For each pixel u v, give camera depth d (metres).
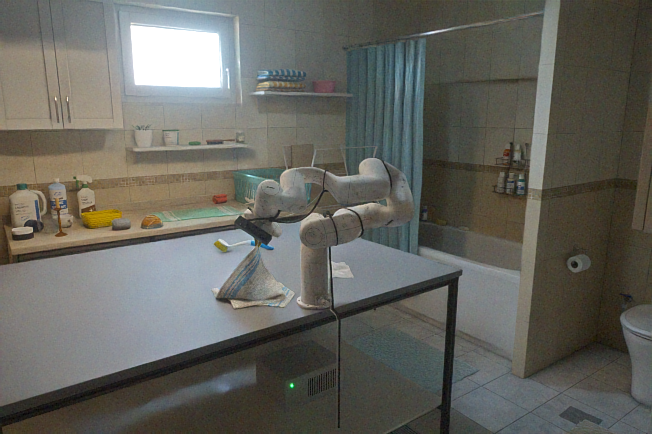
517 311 2.787
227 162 3.418
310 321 1.589
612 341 3.192
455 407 2.537
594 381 2.786
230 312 1.599
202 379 2.375
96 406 2.154
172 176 3.208
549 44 2.444
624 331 2.537
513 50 3.509
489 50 3.668
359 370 2.461
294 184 1.450
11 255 2.315
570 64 2.524
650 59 2.817
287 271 2.017
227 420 2.058
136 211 3.041
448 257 3.282
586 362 3.000
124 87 3.012
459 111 3.963
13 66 2.364
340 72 3.846
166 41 3.132
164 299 1.710
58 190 2.677
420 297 3.564
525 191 3.570
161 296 1.738
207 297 1.729
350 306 1.687
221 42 3.313
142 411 2.119
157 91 3.124
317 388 2.198
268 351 2.656
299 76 3.400
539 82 2.511
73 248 2.398
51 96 2.471
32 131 2.705
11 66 2.359
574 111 2.627
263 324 1.509
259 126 3.515
